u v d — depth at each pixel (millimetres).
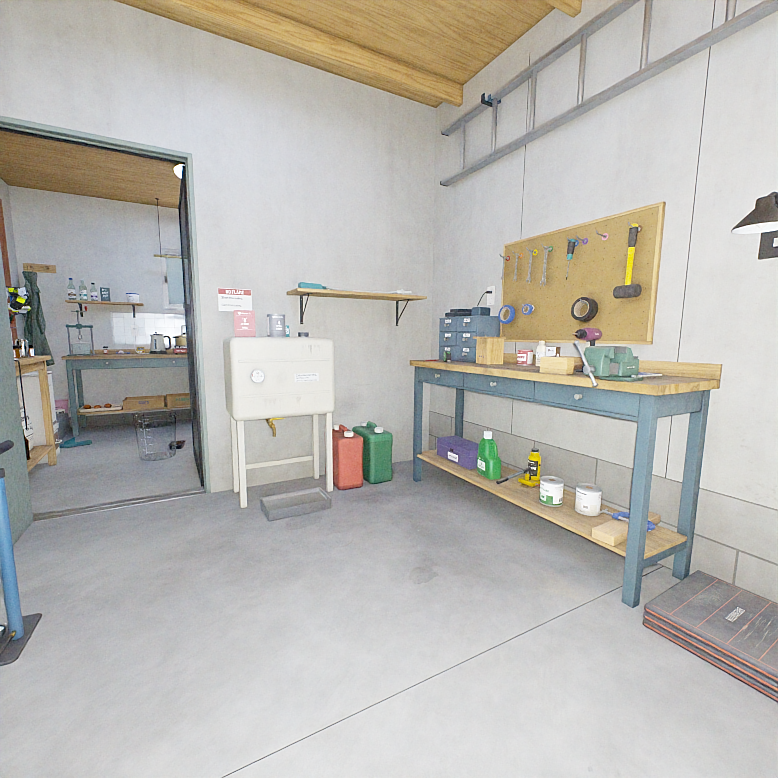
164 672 1215
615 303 1900
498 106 2497
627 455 1917
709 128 1559
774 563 1461
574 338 2102
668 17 1659
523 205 2373
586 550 1927
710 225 1575
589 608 1514
